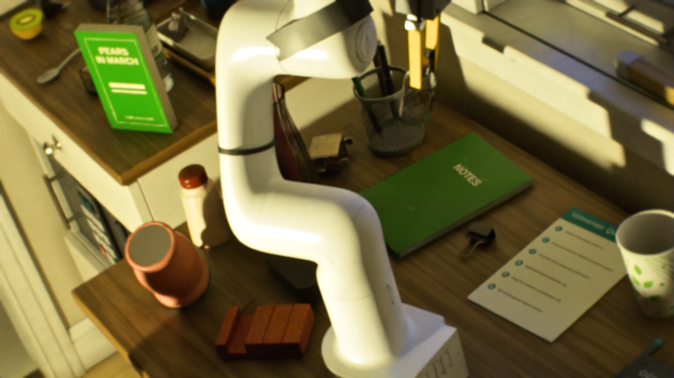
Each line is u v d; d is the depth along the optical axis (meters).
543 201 1.907
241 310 1.879
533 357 1.690
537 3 1.923
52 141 2.416
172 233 1.834
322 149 2.064
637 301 1.697
